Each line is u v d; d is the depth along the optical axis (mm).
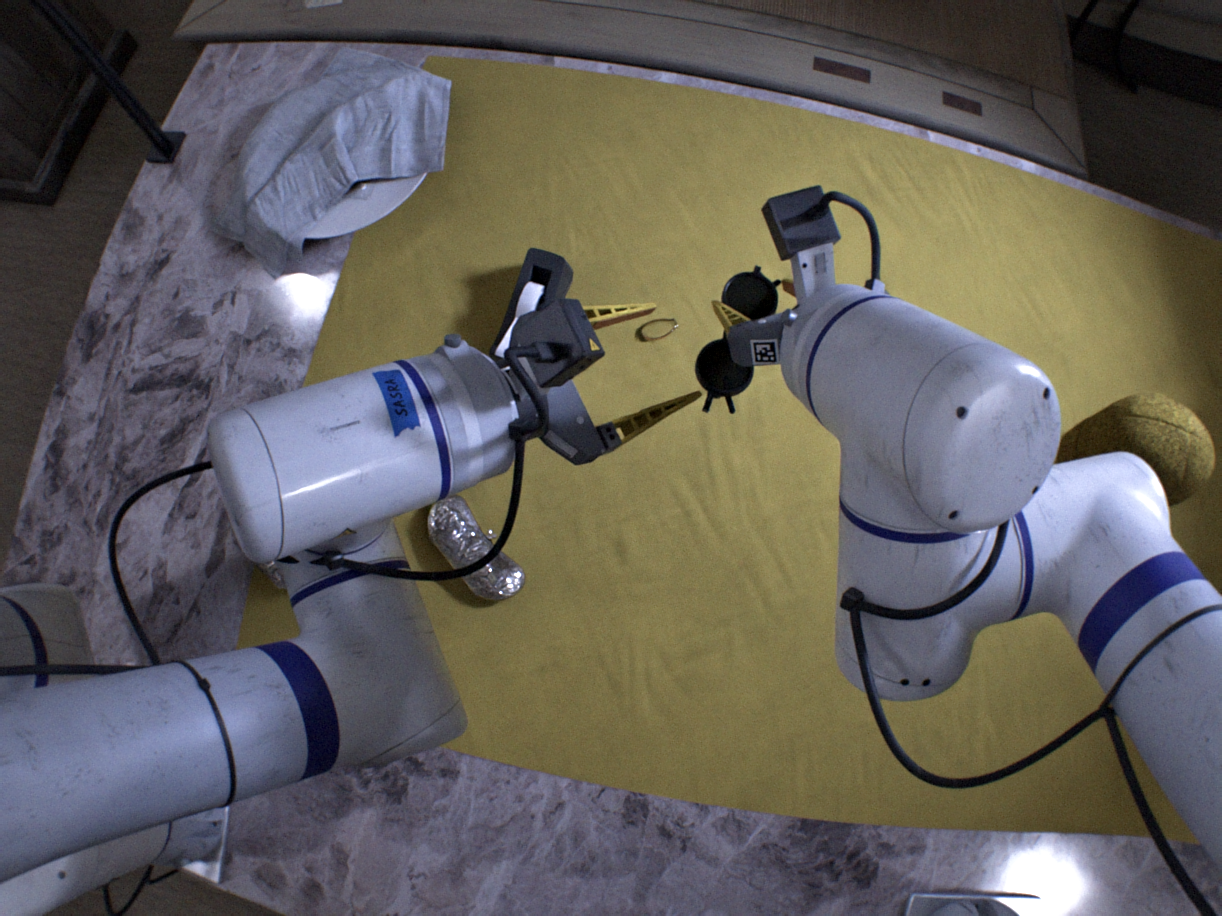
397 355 990
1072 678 865
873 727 863
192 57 2207
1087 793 824
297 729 437
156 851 701
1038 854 808
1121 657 375
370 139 1010
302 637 505
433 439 476
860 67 1166
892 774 847
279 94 1112
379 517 482
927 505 369
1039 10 1210
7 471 1851
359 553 541
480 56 1115
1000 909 748
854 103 1154
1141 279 1005
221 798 393
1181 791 314
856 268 1010
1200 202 2005
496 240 1028
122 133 2137
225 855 829
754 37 1182
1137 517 419
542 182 1050
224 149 1089
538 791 855
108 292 1032
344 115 1015
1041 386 351
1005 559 434
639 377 976
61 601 701
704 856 831
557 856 834
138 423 977
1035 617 888
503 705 881
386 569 531
